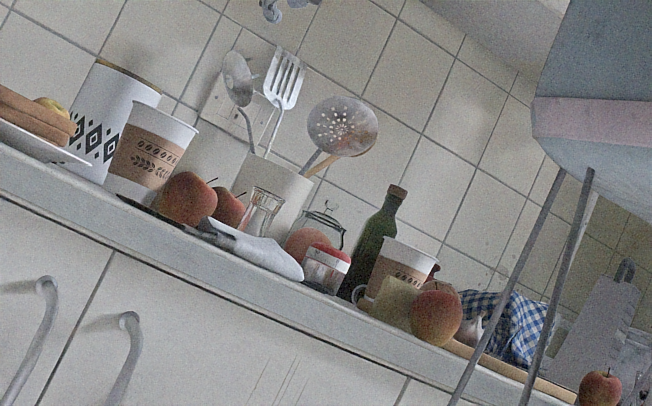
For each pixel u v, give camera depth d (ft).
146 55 5.334
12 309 3.082
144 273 3.261
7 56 5.027
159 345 3.294
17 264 3.084
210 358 3.375
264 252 3.464
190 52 5.438
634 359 5.908
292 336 3.507
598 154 2.388
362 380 3.644
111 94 4.562
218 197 4.148
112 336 3.223
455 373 3.749
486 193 6.345
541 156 6.533
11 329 3.082
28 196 3.024
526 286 6.546
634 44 2.332
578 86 2.460
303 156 5.757
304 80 5.738
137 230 3.174
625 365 5.926
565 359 4.983
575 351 4.978
